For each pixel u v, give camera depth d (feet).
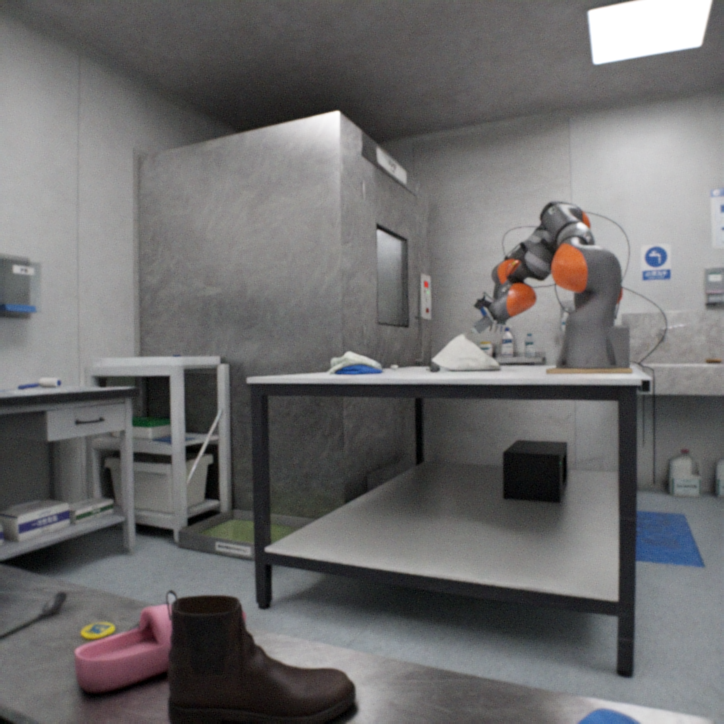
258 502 6.850
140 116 11.547
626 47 10.375
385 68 11.334
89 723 2.362
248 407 10.427
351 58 10.922
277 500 10.193
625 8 9.140
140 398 11.331
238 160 10.460
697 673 5.161
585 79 11.774
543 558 6.295
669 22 9.504
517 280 8.466
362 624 6.439
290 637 3.162
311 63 11.087
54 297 9.747
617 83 11.927
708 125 12.147
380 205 11.233
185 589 7.476
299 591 7.401
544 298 13.710
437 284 14.830
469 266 14.470
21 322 9.178
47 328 9.619
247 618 6.618
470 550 6.629
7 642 3.059
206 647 2.331
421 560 6.335
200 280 10.859
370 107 13.163
